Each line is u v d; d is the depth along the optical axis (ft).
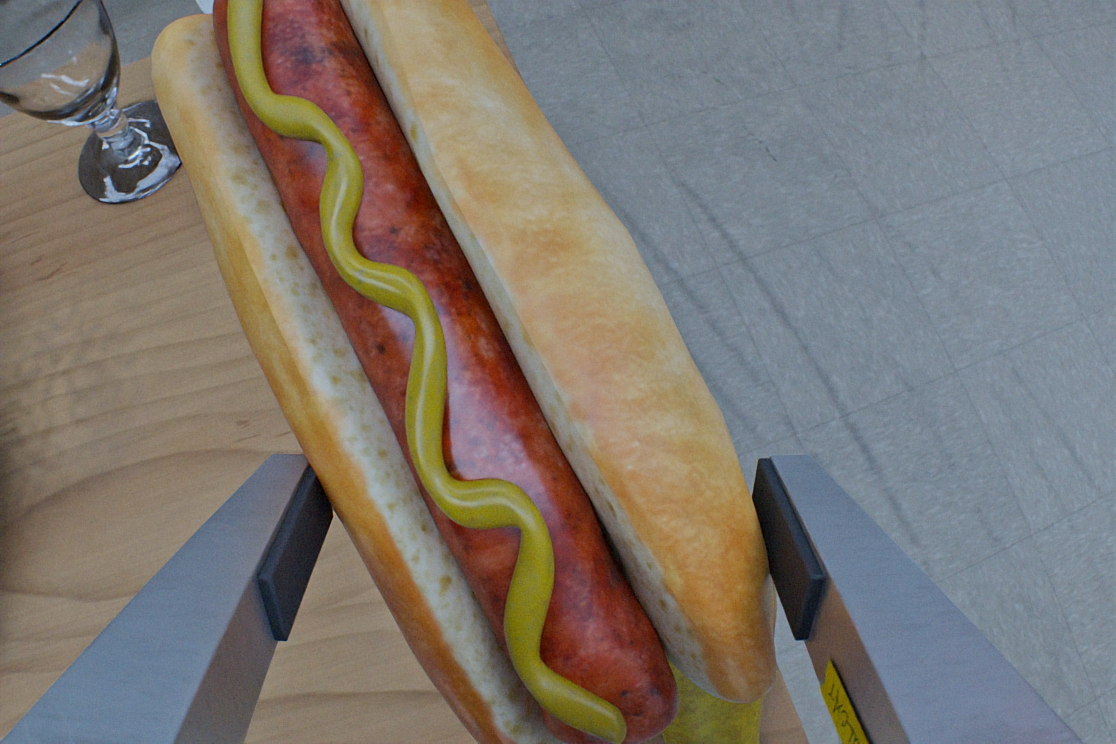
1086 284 4.171
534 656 0.355
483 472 0.364
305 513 0.384
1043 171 4.403
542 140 0.390
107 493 1.162
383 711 1.074
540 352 0.357
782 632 3.593
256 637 0.322
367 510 0.375
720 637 0.357
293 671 1.088
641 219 4.238
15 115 1.391
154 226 1.307
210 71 0.380
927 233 4.245
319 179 0.364
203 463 1.181
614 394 0.358
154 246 1.295
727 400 3.938
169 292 1.268
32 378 1.219
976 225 4.270
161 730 0.236
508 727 0.380
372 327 0.369
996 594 3.638
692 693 0.904
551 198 0.370
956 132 4.468
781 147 4.397
